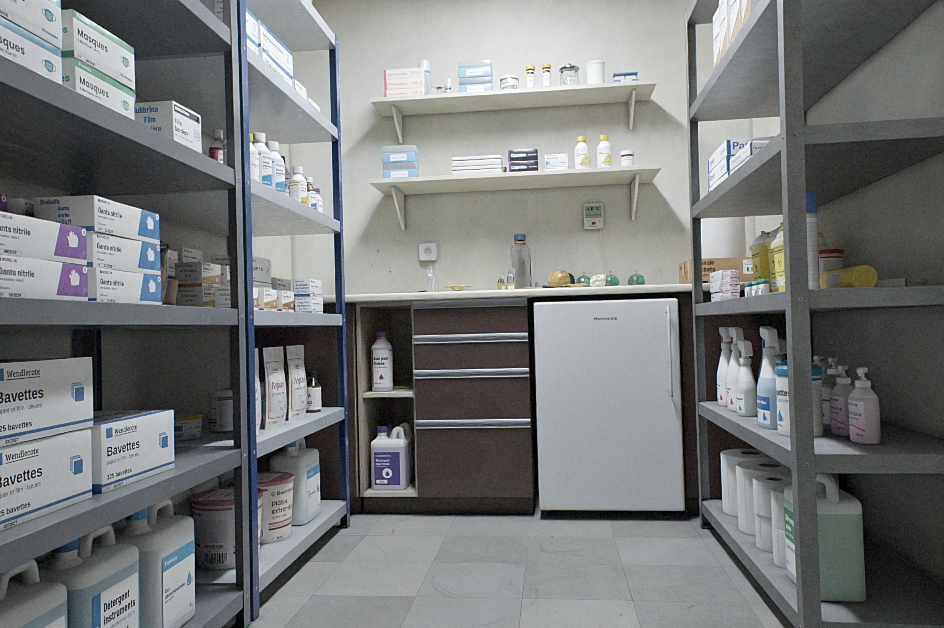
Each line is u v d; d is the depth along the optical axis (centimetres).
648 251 339.4
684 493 278.6
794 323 161.3
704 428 271.5
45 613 123.0
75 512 125.3
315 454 260.7
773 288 236.6
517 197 346.7
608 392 281.5
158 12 169.6
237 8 195.7
